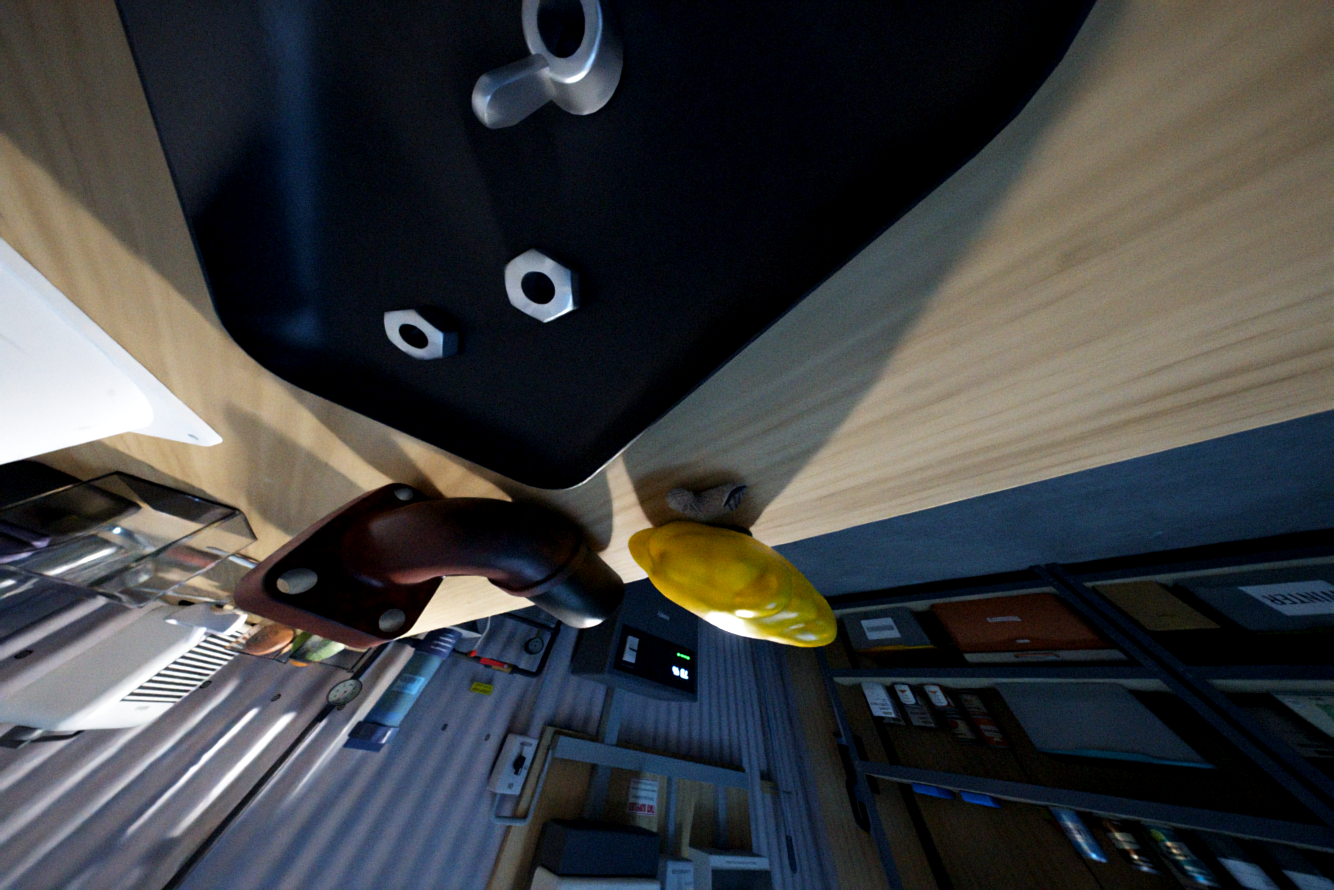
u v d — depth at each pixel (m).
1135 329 0.072
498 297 0.085
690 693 1.259
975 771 1.339
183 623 0.557
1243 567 1.077
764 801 1.431
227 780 0.659
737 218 0.066
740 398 0.100
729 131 0.057
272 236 0.076
